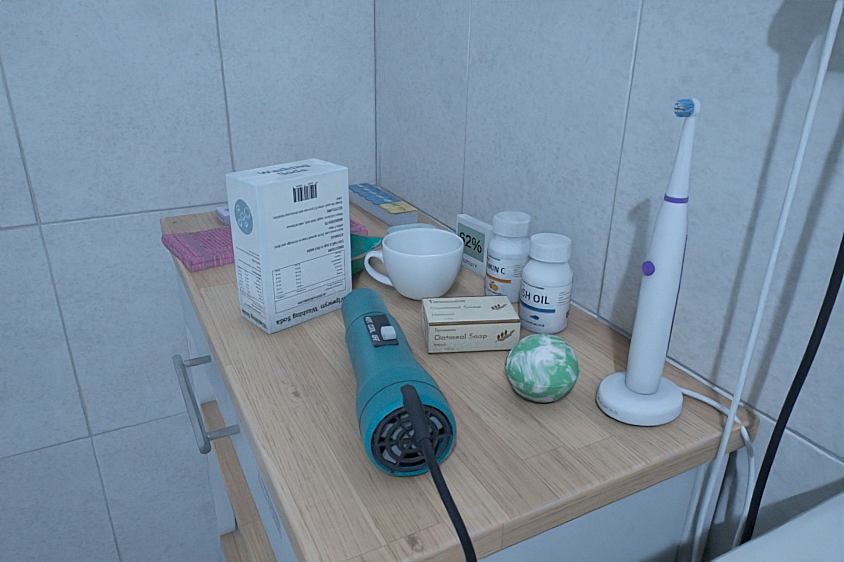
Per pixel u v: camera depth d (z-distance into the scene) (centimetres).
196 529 130.4
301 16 102.9
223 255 82.4
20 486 110.0
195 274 79.8
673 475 50.2
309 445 49.2
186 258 81.4
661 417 51.5
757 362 53.4
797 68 46.2
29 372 103.7
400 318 69.4
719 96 52.2
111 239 102.0
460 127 89.6
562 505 44.6
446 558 40.8
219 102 102.0
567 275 64.3
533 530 44.1
